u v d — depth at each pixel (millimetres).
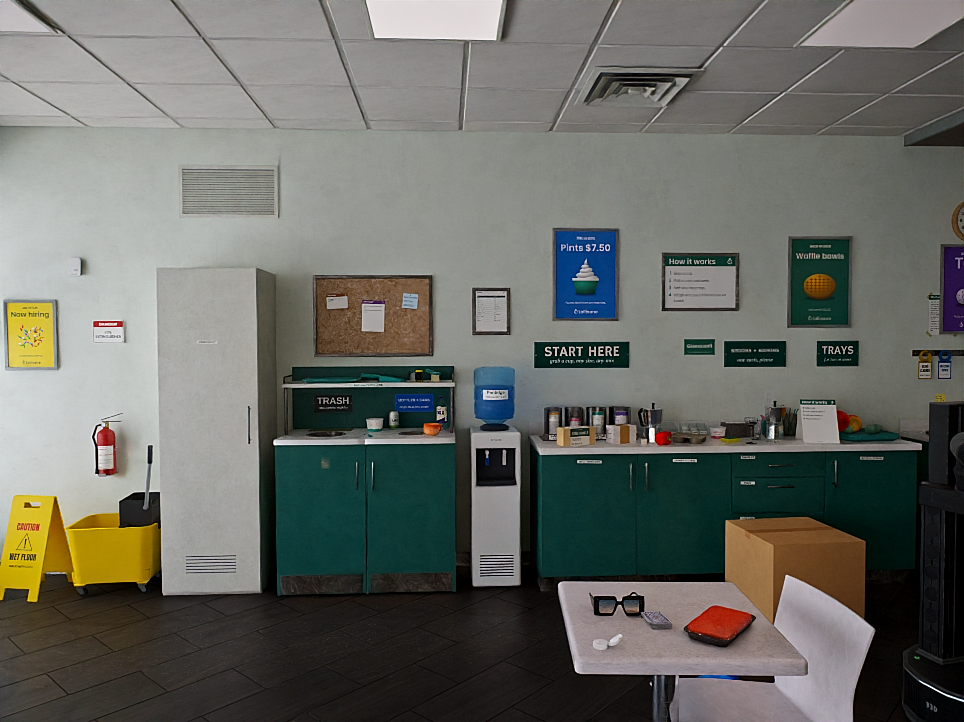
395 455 4327
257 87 3952
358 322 4798
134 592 4405
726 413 4968
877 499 4443
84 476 4752
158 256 4730
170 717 2946
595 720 2911
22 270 4687
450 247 4829
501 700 3075
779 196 4936
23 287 4691
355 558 4335
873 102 4255
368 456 4318
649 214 4892
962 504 2633
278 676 3301
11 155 4659
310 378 4727
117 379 4742
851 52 3497
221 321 4294
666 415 4946
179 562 4330
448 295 4839
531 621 3930
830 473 4422
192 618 3991
